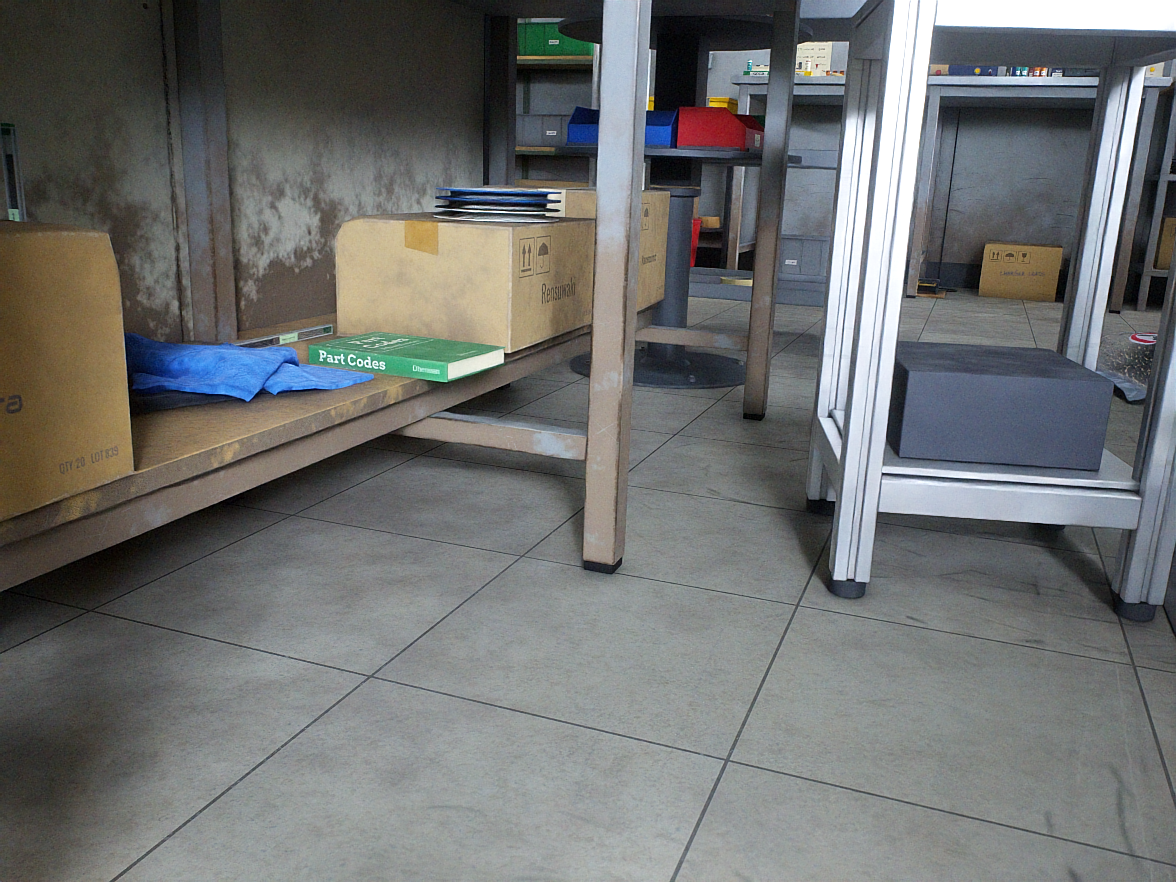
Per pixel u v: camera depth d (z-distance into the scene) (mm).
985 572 1224
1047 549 1311
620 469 1144
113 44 1176
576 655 975
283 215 1500
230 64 1358
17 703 852
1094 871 694
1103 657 1013
